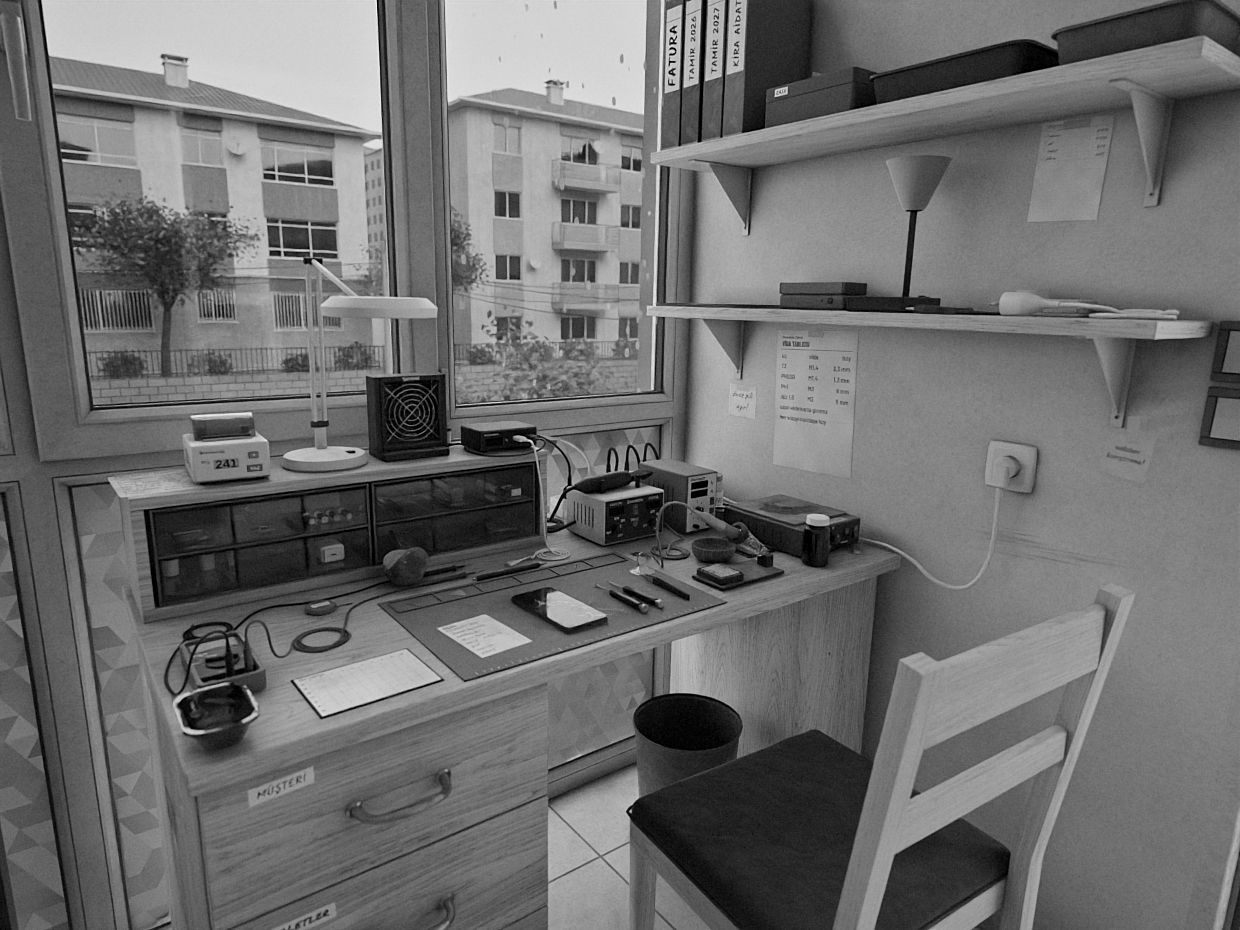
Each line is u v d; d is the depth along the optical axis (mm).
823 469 1634
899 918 1005
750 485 1811
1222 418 1065
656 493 1530
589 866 1696
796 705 1685
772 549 1469
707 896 1074
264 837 841
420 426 1389
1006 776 950
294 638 1056
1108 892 1268
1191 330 1023
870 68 1442
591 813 1870
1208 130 1049
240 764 791
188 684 934
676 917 1560
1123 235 1144
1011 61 1075
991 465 1333
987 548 1366
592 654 1050
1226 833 1126
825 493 1638
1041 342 1254
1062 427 1243
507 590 1247
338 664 992
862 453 1552
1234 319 1050
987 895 1100
